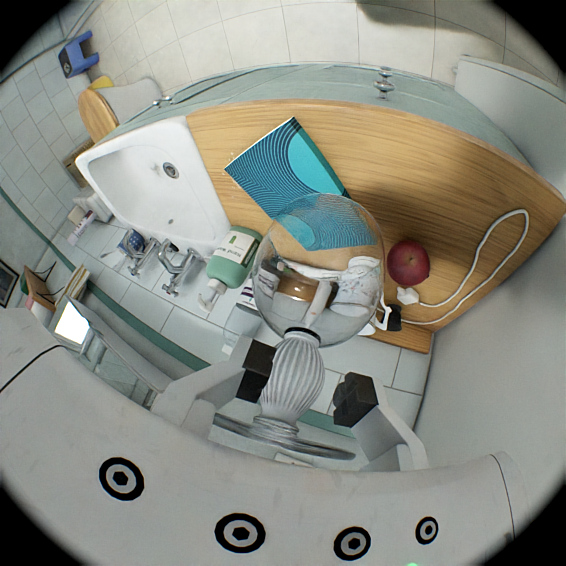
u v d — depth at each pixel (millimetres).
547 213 103
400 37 355
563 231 92
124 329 593
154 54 625
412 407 381
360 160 202
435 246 249
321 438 393
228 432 421
